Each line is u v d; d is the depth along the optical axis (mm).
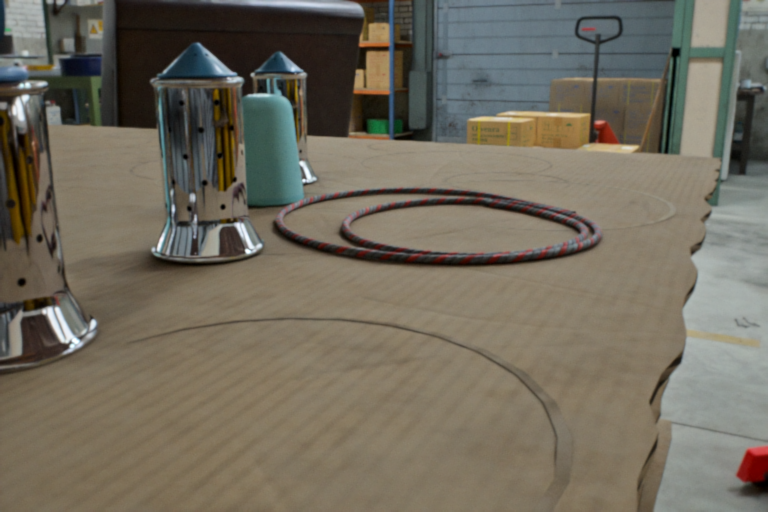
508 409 212
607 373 237
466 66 7613
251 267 361
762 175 5704
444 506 165
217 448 190
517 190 581
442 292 321
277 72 584
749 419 1764
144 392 223
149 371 238
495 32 7384
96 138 1011
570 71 7133
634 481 176
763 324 2414
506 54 7387
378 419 206
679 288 327
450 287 328
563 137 4560
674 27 4316
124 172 685
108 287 329
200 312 295
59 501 166
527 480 175
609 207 511
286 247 401
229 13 1710
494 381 231
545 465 182
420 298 313
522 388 225
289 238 421
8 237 236
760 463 1452
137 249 397
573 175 659
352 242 412
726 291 2770
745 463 1465
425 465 182
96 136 1040
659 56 6725
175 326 280
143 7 1591
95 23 5133
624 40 6833
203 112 353
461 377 234
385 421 205
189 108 351
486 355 250
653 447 192
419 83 7713
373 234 431
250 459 185
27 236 241
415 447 191
